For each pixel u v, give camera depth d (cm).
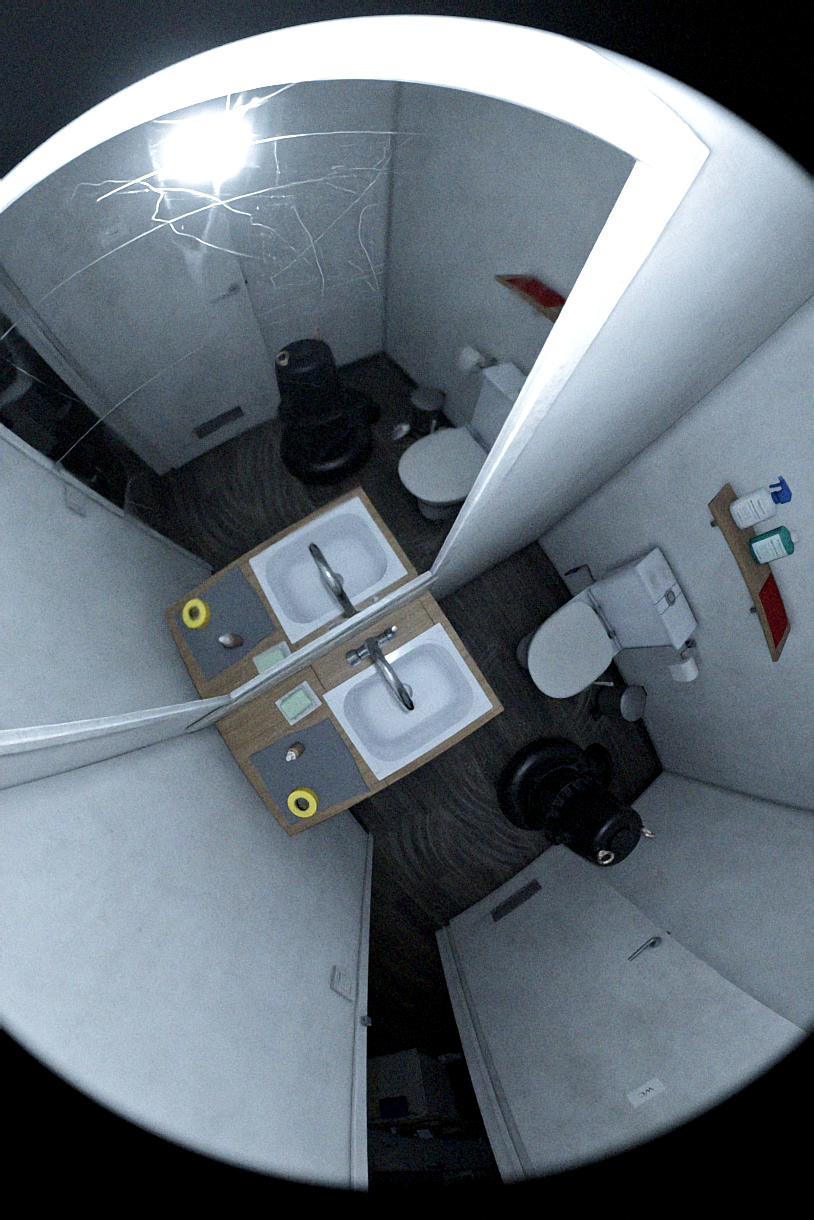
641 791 165.3
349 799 81.5
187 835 51.4
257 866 64.7
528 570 187.6
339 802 81.0
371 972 132.8
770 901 37.3
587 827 93.0
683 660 111.9
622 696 152.6
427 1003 127.1
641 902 90.8
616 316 14.5
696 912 63.3
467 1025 64.6
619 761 172.0
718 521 65.0
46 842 19.3
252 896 54.0
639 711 150.3
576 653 134.0
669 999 29.5
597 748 153.6
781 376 32.5
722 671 99.9
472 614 180.4
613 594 127.6
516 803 140.3
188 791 62.0
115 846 32.1
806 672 57.4
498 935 114.5
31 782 23.0
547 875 137.8
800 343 21.3
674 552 103.3
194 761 72.0
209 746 83.3
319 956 52.5
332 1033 29.2
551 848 156.7
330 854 103.7
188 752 72.0
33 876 13.2
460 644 91.4
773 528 58.0
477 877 153.7
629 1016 32.8
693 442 72.1
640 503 107.8
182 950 26.5
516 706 173.6
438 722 94.0
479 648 177.5
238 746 81.3
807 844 41.3
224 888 48.7
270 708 84.1
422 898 148.8
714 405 57.7
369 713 97.8
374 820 156.8
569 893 115.4
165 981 18.0
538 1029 47.3
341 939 65.6
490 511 51.7
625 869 118.0
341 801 81.1
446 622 92.1
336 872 96.8
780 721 72.0
